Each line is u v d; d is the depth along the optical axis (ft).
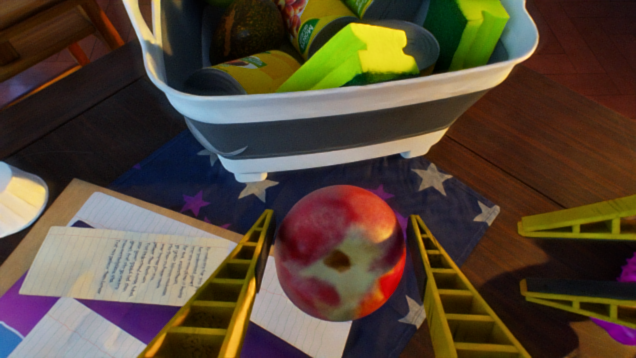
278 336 1.066
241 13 1.350
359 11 1.431
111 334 1.052
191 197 1.306
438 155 1.448
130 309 1.089
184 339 0.433
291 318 1.093
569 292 0.534
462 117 1.555
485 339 0.456
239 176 1.305
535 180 1.405
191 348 0.439
